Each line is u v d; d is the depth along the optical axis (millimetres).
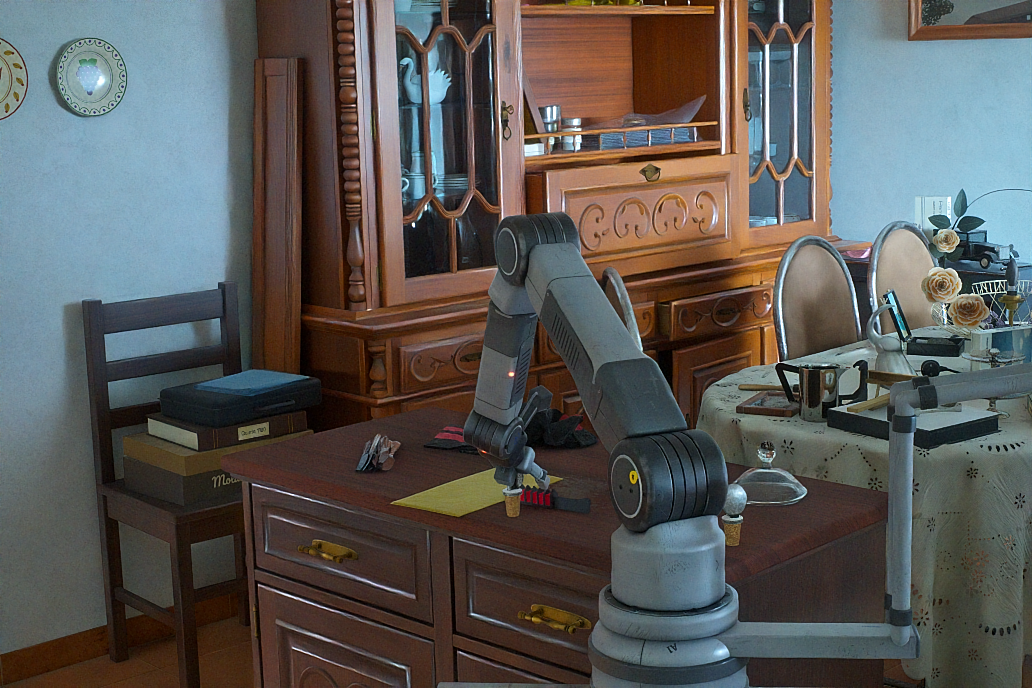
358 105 4011
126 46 3988
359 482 2470
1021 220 5015
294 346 4170
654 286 4691
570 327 1738
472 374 4228
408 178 4302
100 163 3975
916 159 5259
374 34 3999
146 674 3995
